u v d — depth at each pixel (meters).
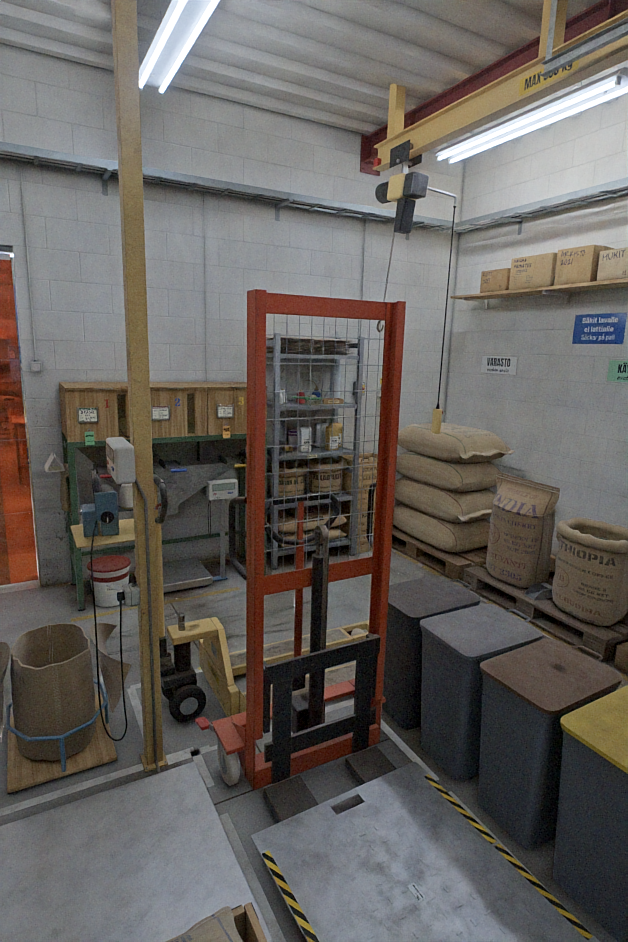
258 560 1.977
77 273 3.796
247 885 1.768
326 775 2.362
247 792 2.259
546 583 3.891
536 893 1.771
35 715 2.278
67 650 2.621
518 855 2.011
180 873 1.801
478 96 3.166
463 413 5.394
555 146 4.285
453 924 1.667
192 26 2.693
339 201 4.366
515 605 3.965
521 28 3.024
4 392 12.113
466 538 4.546
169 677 2.629
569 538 3.468
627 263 3.571
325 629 2.218
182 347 4.237
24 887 1.740
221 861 1.847
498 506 4.037
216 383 4.167
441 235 5.173
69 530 4.042
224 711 2.668
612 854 1.699
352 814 2.052
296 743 2.205
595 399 4.150
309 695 2.282
